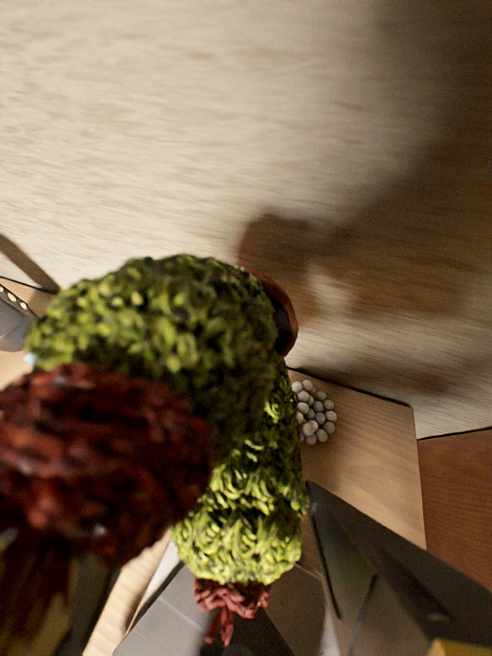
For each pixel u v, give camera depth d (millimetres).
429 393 269
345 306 199
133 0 94
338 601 60
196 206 168
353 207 132
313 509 86
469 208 113
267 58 95
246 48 95
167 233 200
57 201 215
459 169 103
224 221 170
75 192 197
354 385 319
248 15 87
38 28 112
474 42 75
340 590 60
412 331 196
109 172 169
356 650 50
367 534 65
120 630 187
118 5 96
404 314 184
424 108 92
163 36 100
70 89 130
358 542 60
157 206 180
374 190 121
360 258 157
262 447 85
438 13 73
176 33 98
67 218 231
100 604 50
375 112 97
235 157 131
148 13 95
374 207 128
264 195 144
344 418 291
